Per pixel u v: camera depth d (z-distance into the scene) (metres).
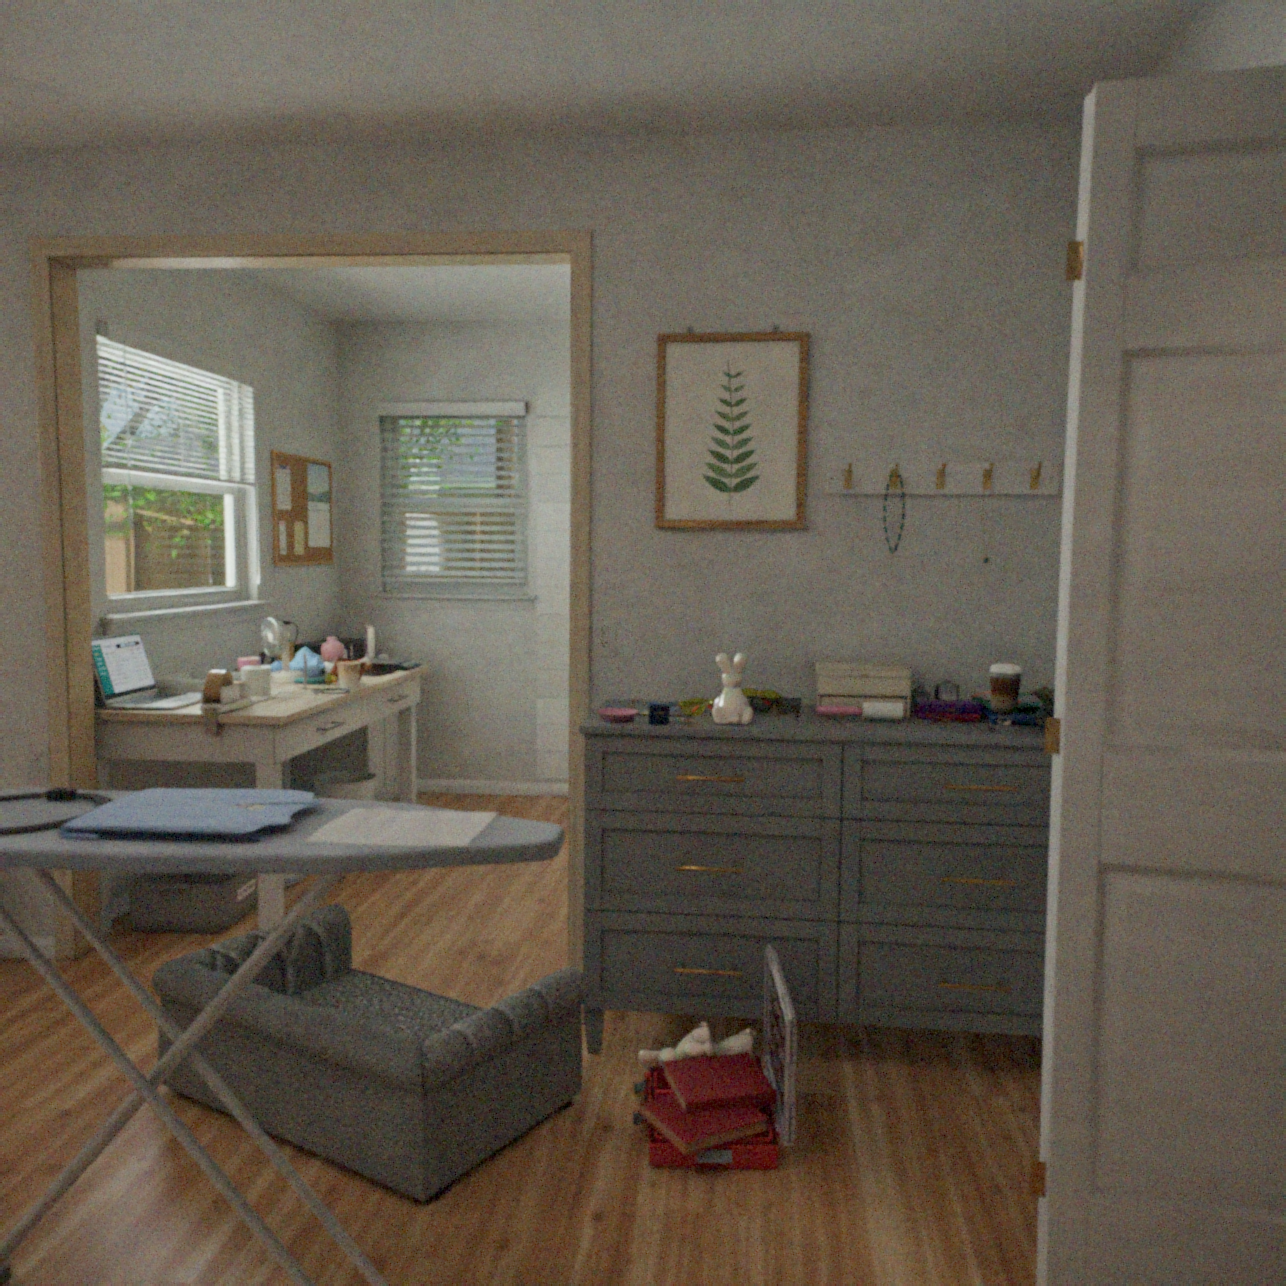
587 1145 2.422
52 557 3.366
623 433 3.156
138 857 1.525
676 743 2.729
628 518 3.175
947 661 3.110
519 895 4.129
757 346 3.083
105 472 3.838
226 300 4.549
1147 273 1.703
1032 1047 2.926
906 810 2.680
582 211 3.118
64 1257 2.055
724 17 2.409
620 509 3.175
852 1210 2.201
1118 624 1.758
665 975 2.789
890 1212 2.197
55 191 3.280
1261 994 1.753
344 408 5.713
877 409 3.074
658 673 3.203
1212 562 1.716
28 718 3.429
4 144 3.262
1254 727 1.723
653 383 3.135
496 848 1.574
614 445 3.162
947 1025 2.713
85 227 3.280
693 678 3.193
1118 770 1.768
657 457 3.127
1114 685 1.767
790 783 2.714
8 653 3.419
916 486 3.063
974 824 2.667
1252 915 1.746
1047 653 3.078
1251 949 1.750
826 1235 2.122
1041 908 2.672
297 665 4.521
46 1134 2.471
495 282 4.801
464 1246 2.078
